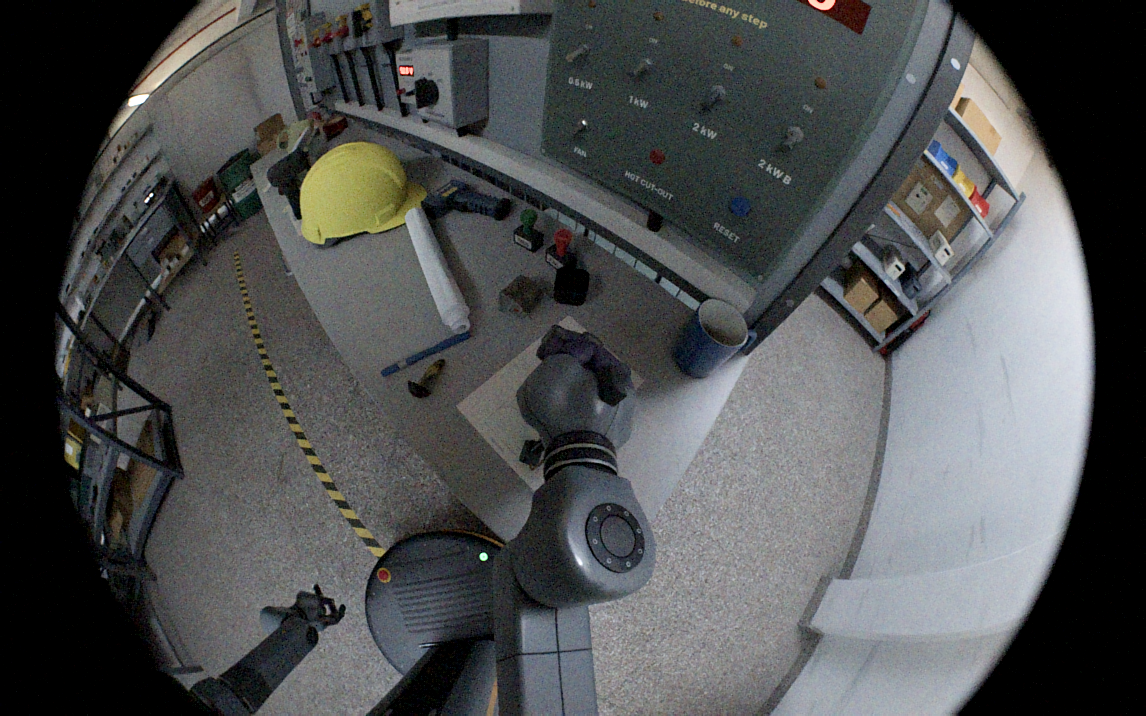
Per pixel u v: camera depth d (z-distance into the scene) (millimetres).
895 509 957
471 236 545
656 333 489
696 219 317
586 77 261
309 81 613
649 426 418
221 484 860
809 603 956
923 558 590
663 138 270
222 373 1117
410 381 372
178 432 867
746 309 412
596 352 325
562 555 161
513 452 381
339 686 584
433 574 751
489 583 765
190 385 1020
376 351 420
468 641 654
